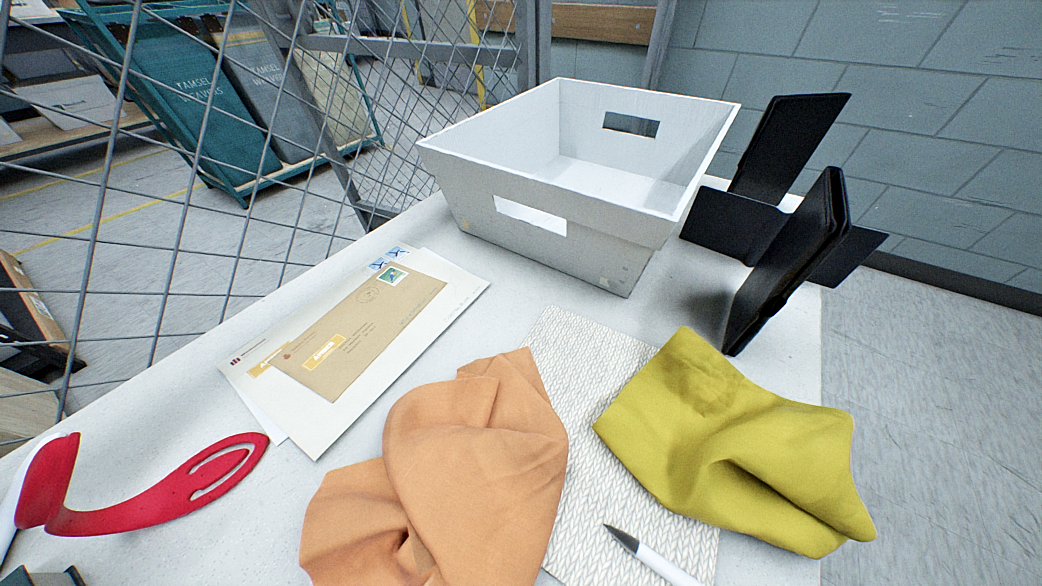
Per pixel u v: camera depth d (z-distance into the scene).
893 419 1.060
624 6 1.428
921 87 1.140
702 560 0.196
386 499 0.217
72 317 1.403
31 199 2.118
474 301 0.352
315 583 0.187
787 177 0.443
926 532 0.852
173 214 1.974
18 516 0.161
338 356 0.296
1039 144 1.082
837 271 0.346
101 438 0.254
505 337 0.318
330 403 0.267
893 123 1.231
